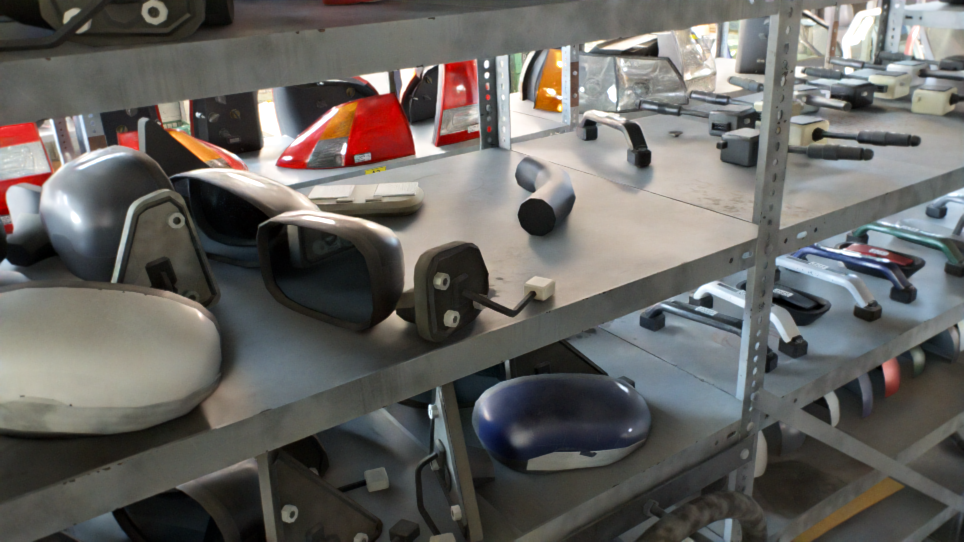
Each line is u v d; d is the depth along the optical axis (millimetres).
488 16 682
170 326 636
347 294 793
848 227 1106
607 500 975
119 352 603
